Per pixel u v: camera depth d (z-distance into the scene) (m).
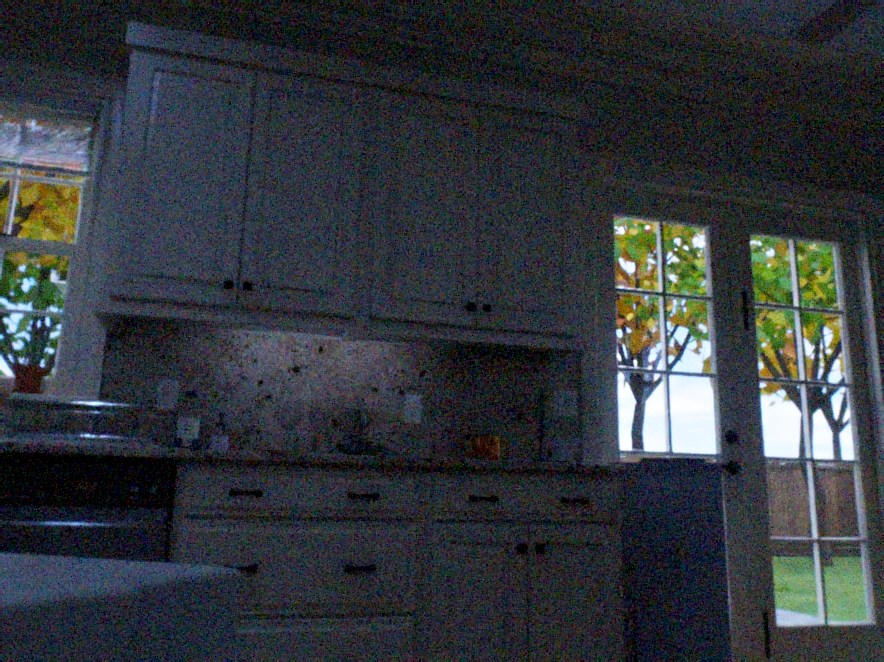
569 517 2.516
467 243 2.921
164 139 2.685
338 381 3.000
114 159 2.947
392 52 3.391
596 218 3.503
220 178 2.711
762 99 3.897
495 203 3.001
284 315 2.693
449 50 3.457
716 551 2.682
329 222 2.789
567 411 3.257
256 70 2.855
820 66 3.881
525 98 3.129
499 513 2.452
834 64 3.865
